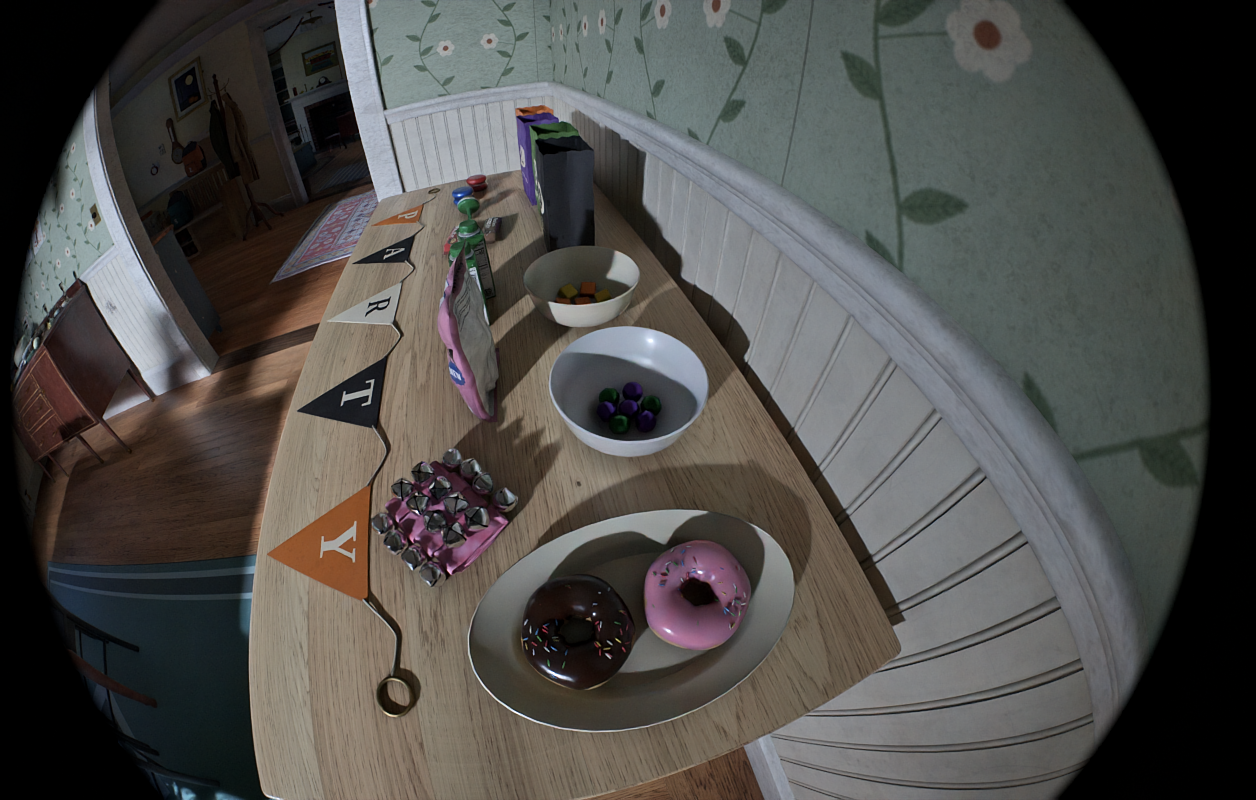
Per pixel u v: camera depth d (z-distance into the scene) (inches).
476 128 52.22
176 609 29.74
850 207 10.93
